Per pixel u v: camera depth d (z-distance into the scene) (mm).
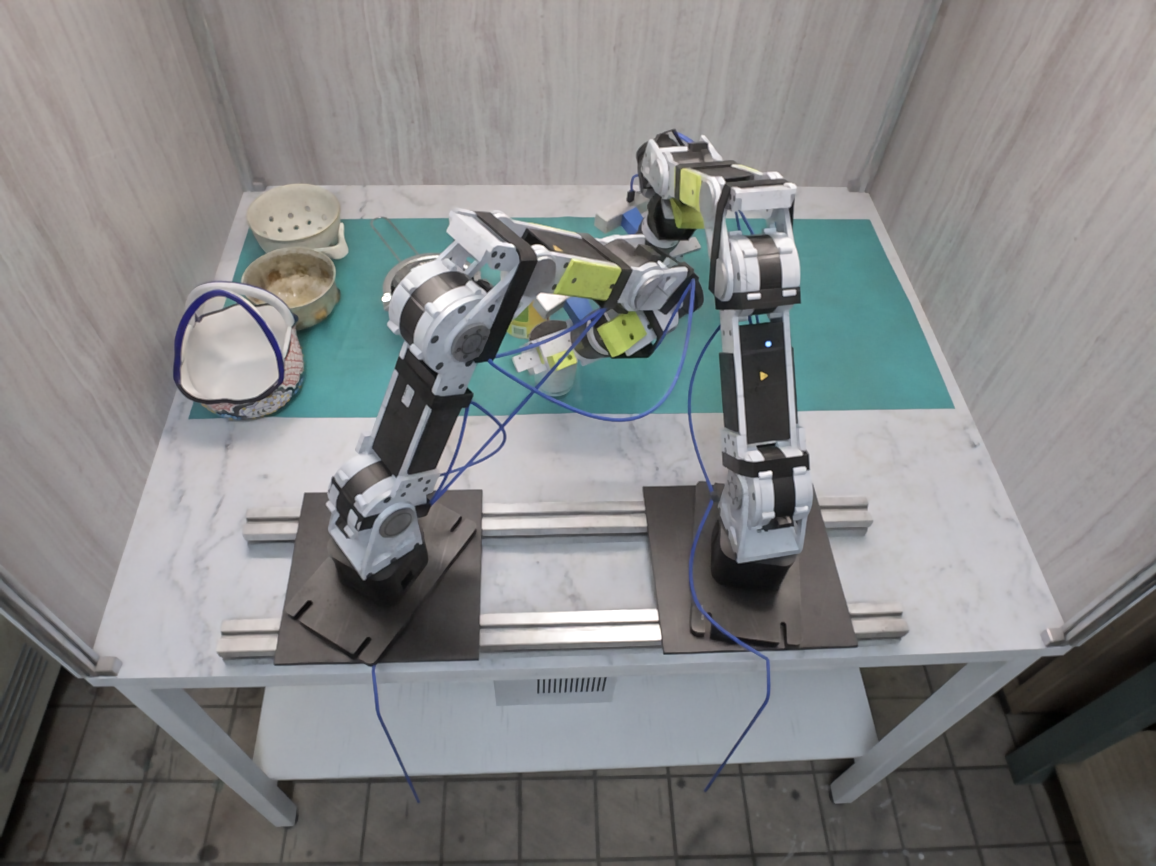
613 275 801
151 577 989
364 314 1287
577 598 994
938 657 977
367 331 1264
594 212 1473
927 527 1076
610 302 828
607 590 1002
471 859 1565
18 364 798
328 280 1281
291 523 1000
